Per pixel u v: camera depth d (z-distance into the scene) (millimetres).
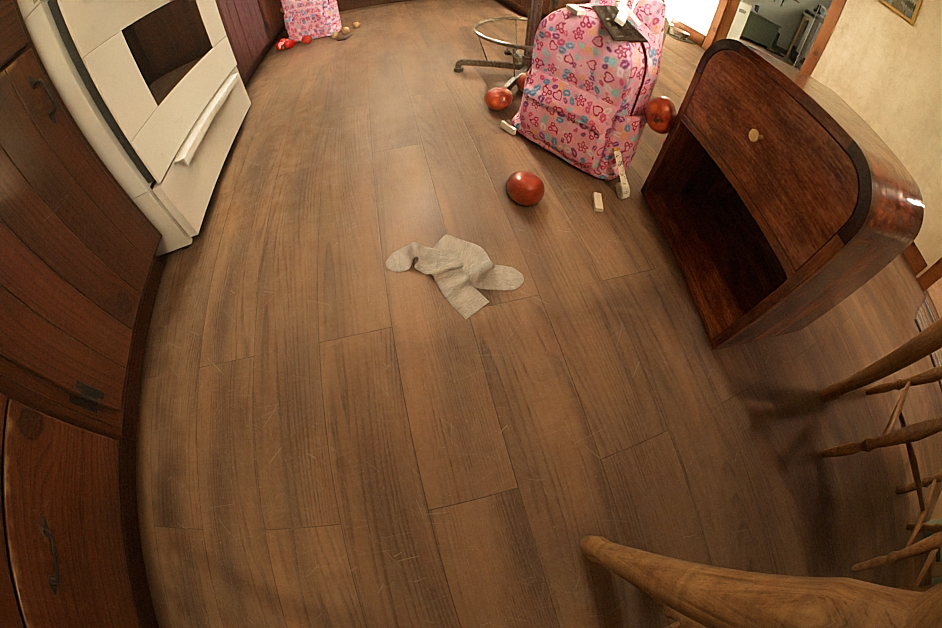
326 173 868
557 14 608
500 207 803
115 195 439
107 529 254
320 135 971
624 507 477
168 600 312
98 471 290
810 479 459
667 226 762
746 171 466
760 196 444
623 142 757
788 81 314
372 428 541
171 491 435
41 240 244
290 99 1132
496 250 736
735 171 493
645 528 455
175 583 338
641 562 266
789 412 543
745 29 2592
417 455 522
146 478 436
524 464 518
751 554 401
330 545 435
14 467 120
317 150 927
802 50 2197
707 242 744
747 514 445
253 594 367
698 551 423
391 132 968
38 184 223
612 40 565
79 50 206
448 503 484
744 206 795
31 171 201
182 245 693
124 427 447
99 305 387
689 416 554
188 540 393
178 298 654
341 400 563
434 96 1093
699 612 148
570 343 630
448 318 651
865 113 896
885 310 693
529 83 799
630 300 681
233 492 458
